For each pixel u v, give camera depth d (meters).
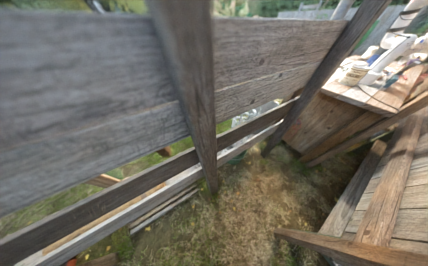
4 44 0.104
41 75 0.126
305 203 0.949
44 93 0.136
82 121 0.174
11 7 2.761
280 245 0.773
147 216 0.860
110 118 0.193
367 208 0.444
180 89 0.169
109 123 0.197
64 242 0.445
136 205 0.468
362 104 0.635
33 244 0.287
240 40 0.230
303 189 1.033
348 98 0.673
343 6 0.420
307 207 0.935
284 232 0.705
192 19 0.119
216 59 0.229
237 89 0.325
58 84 0.137
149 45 0.159
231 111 0.384
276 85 0.437
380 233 0.343
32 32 0.107
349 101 0.675
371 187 0.568
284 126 0.860
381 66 0.737
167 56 0.149
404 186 0.443
